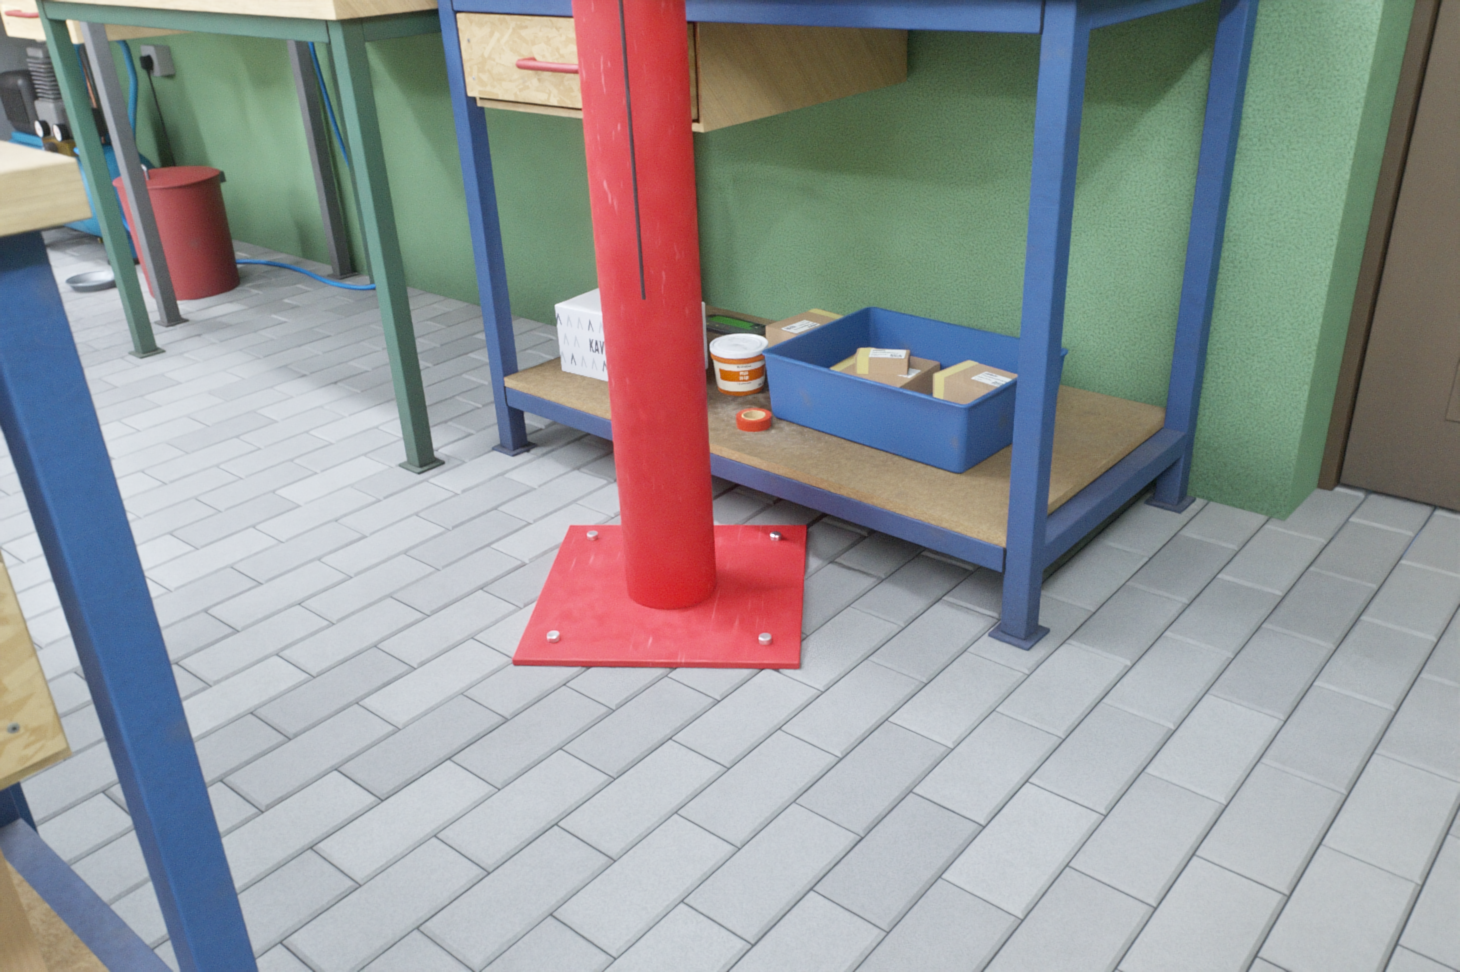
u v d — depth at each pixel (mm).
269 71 3539
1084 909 1286
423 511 2199
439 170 3181
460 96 2107
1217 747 1511
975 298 2251
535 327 3102
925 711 1599
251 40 3541
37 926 1115
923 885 1326
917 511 1769
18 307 667
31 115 3722
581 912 1311
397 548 2068
